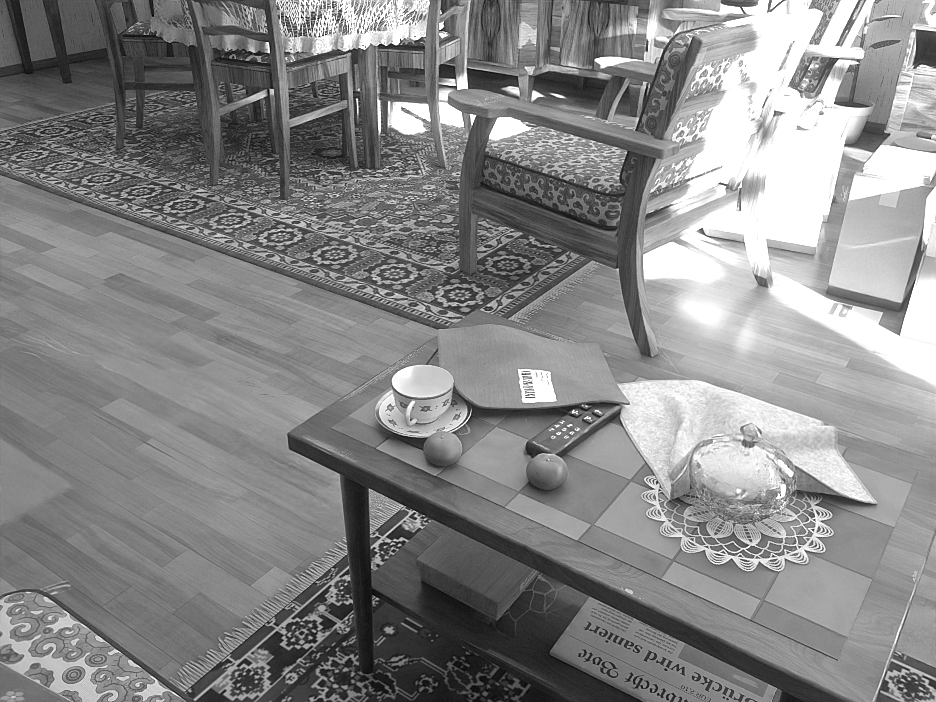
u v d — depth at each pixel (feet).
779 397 7.462
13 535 5.895
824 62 10.970
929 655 5.089
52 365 7.806
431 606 4.544
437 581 4.617
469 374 4.423
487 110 8.084
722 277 9.531
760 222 9.141
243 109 15.259
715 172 8.592
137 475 6.464
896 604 3.209
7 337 8.238
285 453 6.714
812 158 9.618
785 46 8.047
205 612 5.322
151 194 11.549
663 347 8.188
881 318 8.734
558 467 3.708
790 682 2.952
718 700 4.032
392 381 4.092
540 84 17.138
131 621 5.255
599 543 3.470
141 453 6.697
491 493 3.731
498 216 8.850
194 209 11.092
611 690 4.102
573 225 8.193
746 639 3.061
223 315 8.660
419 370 4.227
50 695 2.603
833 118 10.010
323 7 11.139
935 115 12.435
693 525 3.567
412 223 10.751
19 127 14.179
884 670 2.952
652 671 4.171
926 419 7.194
